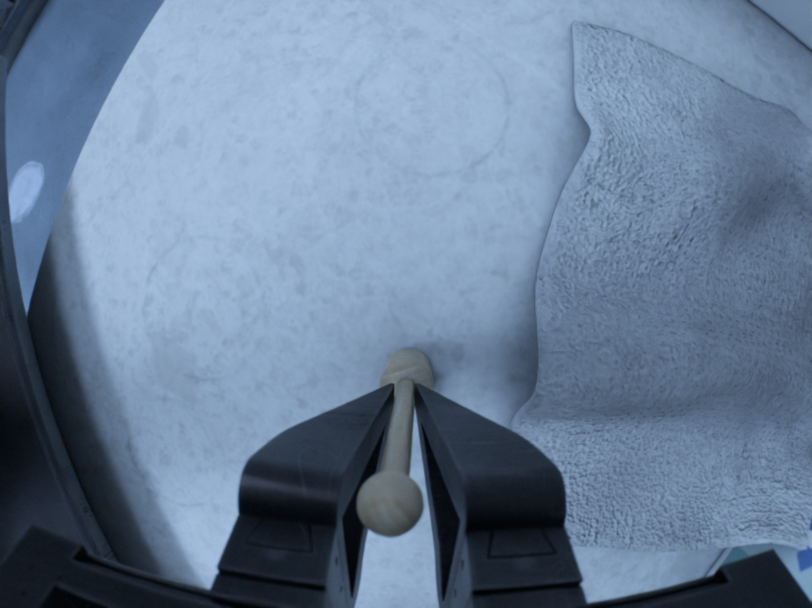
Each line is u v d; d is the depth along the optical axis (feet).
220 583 0.166
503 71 0.536
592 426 0.520
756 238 0.503
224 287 0.568
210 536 0.584
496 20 0.534
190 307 0.572
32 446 0.474
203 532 0.585
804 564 0.357
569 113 0.533
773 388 0.445
